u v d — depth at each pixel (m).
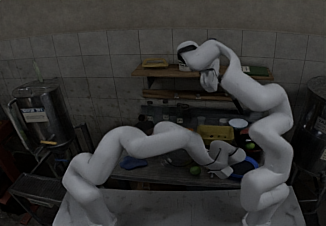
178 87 1.713
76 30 1.567
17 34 1.643
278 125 0.708
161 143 0.770
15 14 1.545
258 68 1.456
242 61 1.524
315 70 1.460
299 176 2.057
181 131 0.800
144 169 1.319
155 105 1.823
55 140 1.345
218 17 1.382
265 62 1.499
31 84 1.313
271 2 1.264
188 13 1.397
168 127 0.820
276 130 0.695
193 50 0.836
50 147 1.360
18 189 1.300
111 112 1.937
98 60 1.682
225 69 1.490
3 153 1.586
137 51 1.599
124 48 1.600
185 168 1.314
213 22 1.406
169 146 0.783
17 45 1.700
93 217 0.878
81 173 0.820
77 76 1.788
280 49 1.428
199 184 1.221
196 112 1.788
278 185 0.727
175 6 1.383
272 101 0.693
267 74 1.359
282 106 0.749
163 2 1.379
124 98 1.838
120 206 1.068
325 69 1.439
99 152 0.797
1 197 1.645
